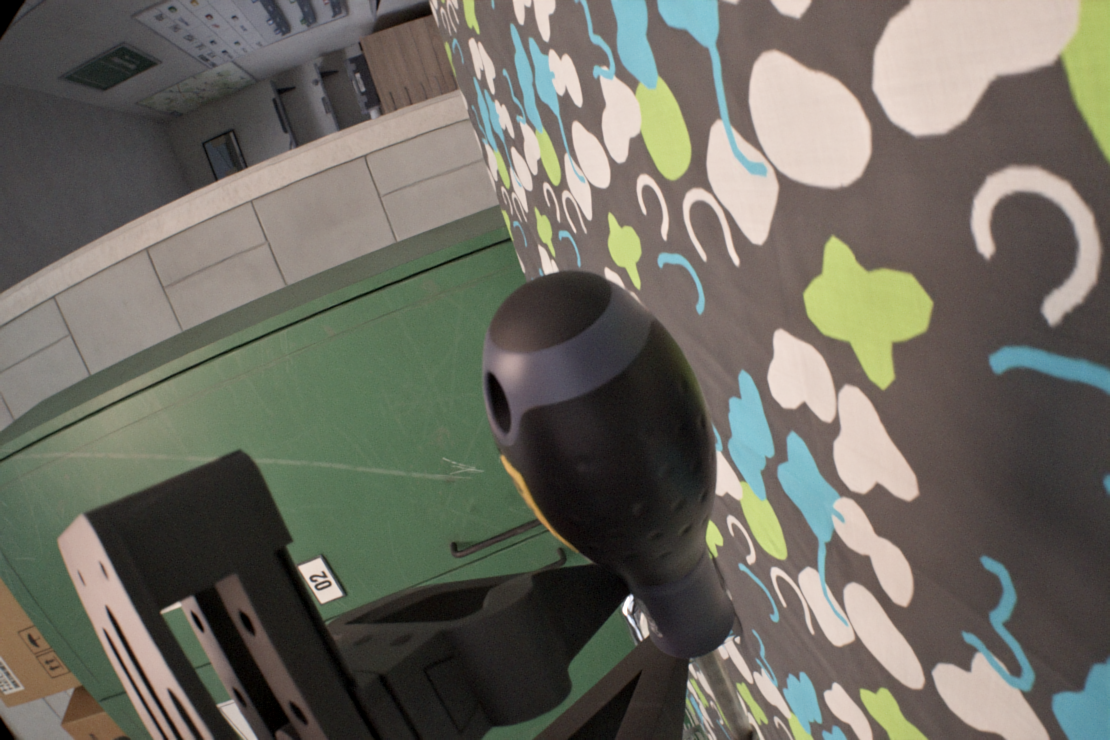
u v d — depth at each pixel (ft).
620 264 1.350
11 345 3.584
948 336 0.515
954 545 0.606
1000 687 0.589
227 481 0.255
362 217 4.130
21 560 2.666
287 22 11.397
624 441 0.289
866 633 0.880
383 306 2.913
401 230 4.231
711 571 0.431
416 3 13.925
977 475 0.538
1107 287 0.342
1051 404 0.425
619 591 0.451
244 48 11.816
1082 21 0.280
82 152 9.521
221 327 3.237
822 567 0.954
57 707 4.367
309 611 0.274
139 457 2.752
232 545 0.248
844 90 0.511
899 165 0.489
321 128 16.184
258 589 0.250
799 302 0.736
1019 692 0.557
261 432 2.906
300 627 0.259
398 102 14.404
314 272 4.140
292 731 0.281
